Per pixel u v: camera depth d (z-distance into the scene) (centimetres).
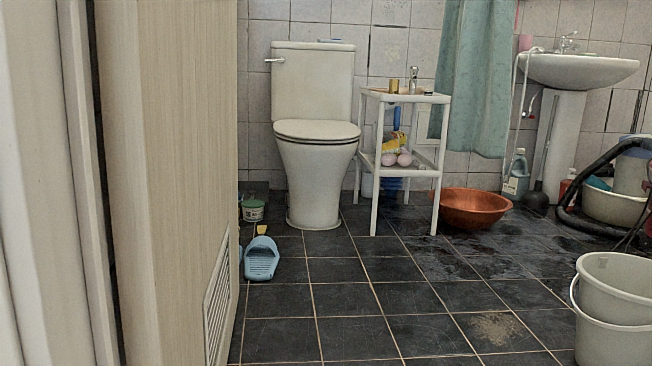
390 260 168.6
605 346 102.2
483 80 192.5
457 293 146.3
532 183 254.6
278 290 143.7
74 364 34.8
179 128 54.0
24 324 30.0
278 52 211.8
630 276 115.5
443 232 198.2
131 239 42.4
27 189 28.0
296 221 197.4
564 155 237.7
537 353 116.5
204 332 72.8
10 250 28.5
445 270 162.2
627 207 209.6
